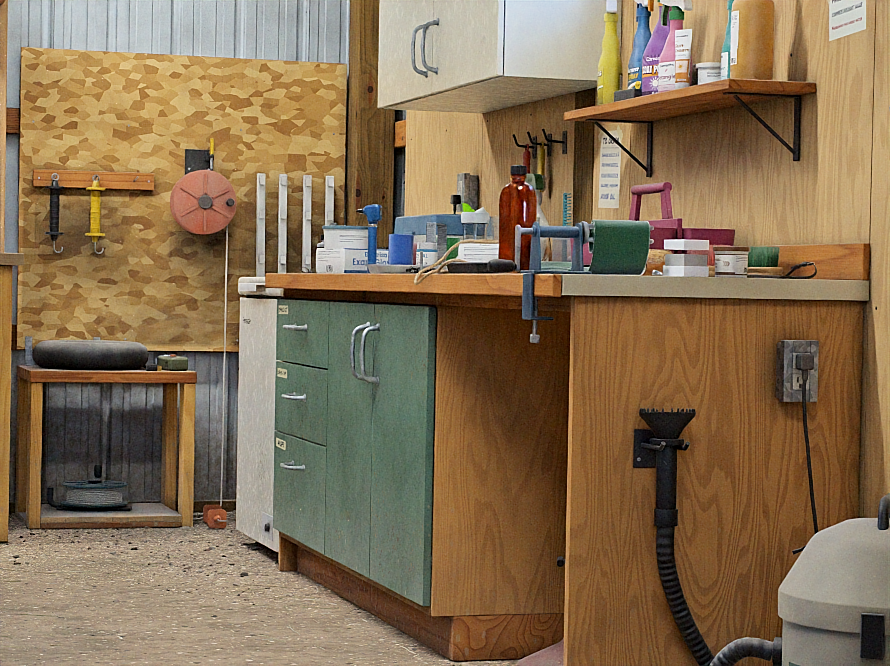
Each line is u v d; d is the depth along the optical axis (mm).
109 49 7695
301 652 4875
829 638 3423
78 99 7592
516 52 5233
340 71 7862
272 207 7802
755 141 4572
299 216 7832
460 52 5504
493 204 6257
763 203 4530
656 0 5103
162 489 7675
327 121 7853
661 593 3996
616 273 4088
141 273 7672
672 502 3909
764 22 4317
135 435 7742
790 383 4009
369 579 5276
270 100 7790
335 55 7916
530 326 4818
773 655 3575
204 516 7422
